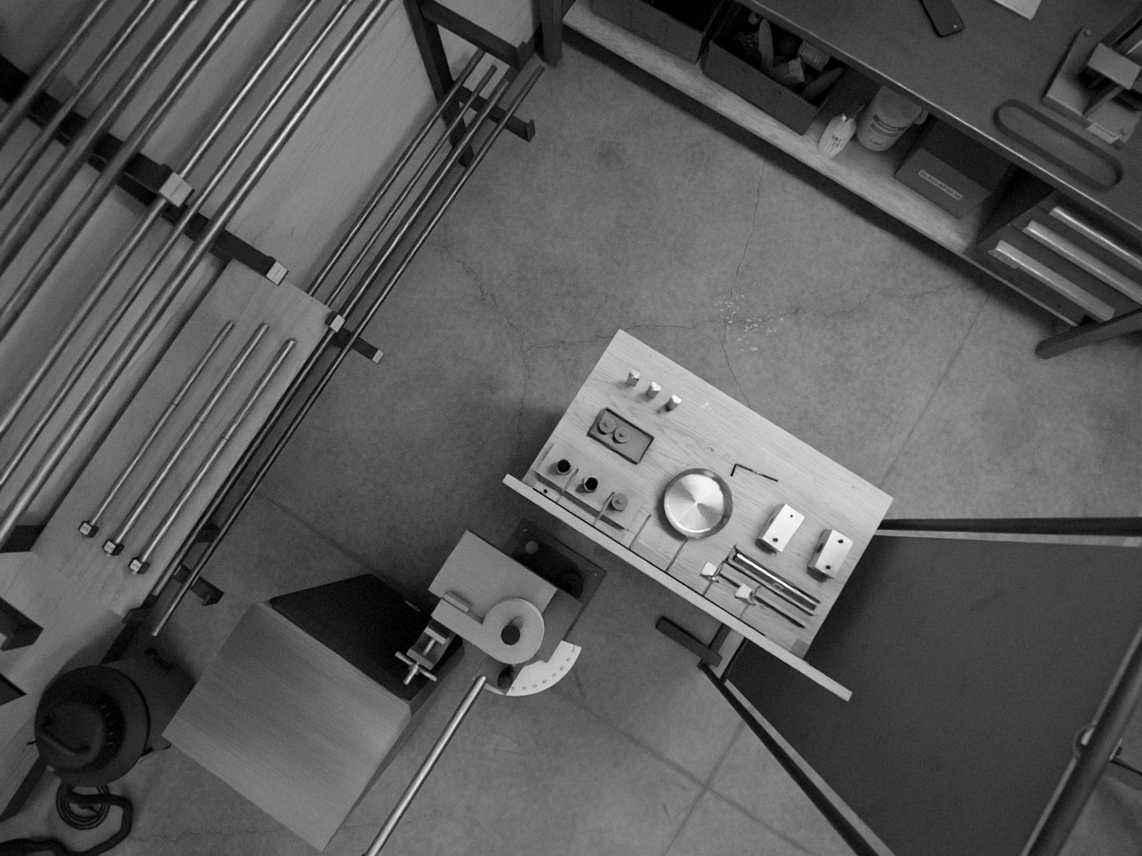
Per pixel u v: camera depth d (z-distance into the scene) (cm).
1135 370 255.0
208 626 243.4
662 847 235.1
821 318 257.0
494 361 254.8
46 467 127.4
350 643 168.3
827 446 251.4
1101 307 210.7
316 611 174.2
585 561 245.2
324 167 191.6
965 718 100.3
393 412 252.5
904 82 176.0
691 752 238.8
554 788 237.3
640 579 245.7
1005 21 178.2
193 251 132.1
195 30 129.8
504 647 147.8
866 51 176.9
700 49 237.8
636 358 163.2
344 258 229.8
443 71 208.2
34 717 212.9
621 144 264.8
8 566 165.5
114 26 115.0
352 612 191.1
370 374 254.2
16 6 99.5
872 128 230.9
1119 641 82.4
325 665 164.5
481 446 251.1
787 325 256.6
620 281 258.4
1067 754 79.8
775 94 229.7
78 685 204.4
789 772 137.5
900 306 257.6
